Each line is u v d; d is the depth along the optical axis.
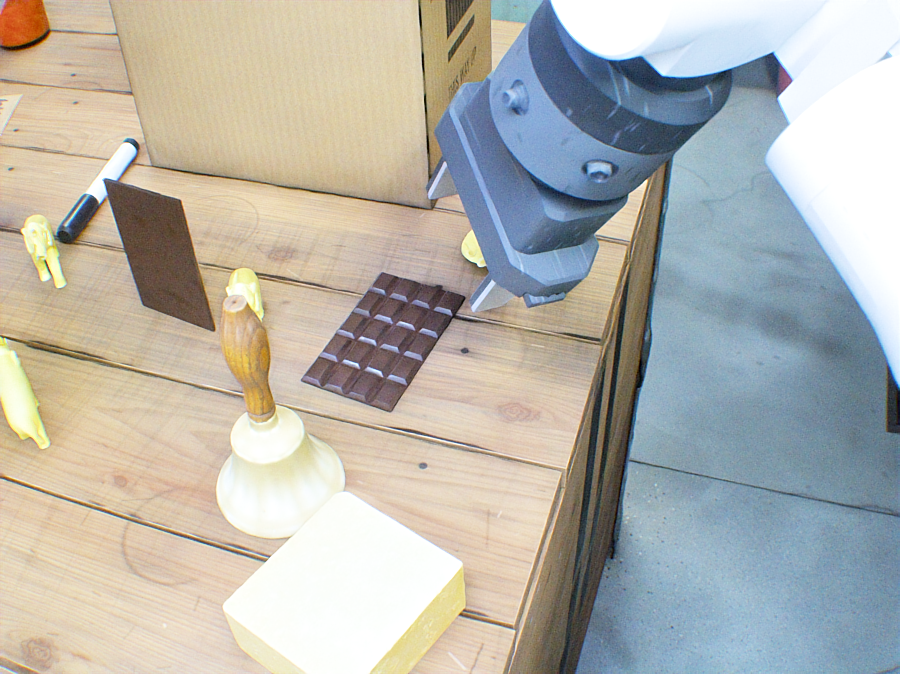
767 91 2.526
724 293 1.975
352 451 0.636
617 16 0.324
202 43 0.756
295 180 0.831
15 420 0.623
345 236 0.790
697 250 2.071
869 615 1.449
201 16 0.738
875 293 0.309
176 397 0.674
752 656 1.417
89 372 0.695
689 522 1.596
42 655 0.535
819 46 0.368
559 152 0.415
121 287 0.759
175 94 0.802
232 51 0.753
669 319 1.928
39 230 0.732
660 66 0.353
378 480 0.619
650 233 0.977
